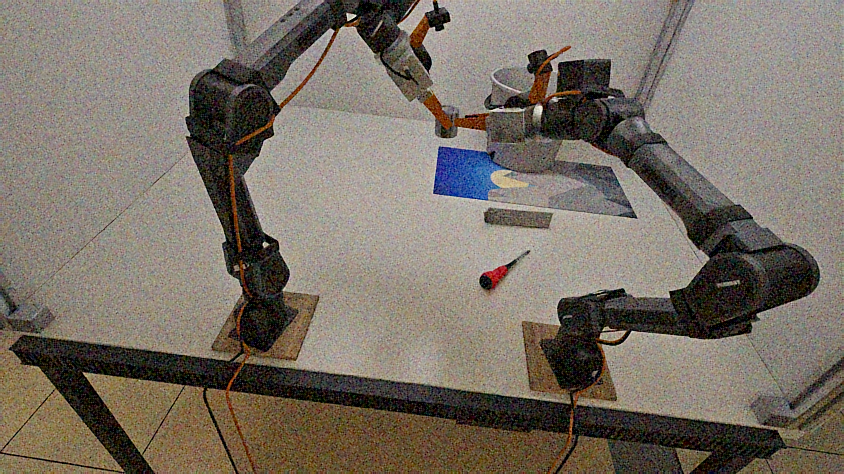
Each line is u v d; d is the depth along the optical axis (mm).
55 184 818
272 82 550
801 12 835
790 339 771
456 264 964
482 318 847
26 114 744
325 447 1298
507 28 1339
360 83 1487
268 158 1251
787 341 776
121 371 725
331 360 743
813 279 420
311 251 956
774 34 898
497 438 1367
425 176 1250
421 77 714
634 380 765
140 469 1121
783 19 879
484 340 805
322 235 1002
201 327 773
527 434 1385
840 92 732
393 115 1550
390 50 704
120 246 915
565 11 1296
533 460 1323
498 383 737
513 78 1357
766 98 899
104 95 910
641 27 1306
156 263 886
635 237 1105
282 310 760
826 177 739
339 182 1185
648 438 716
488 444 1349
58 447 1446
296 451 1282
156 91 1072
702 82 1131
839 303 689
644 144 532
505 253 1009
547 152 1271
